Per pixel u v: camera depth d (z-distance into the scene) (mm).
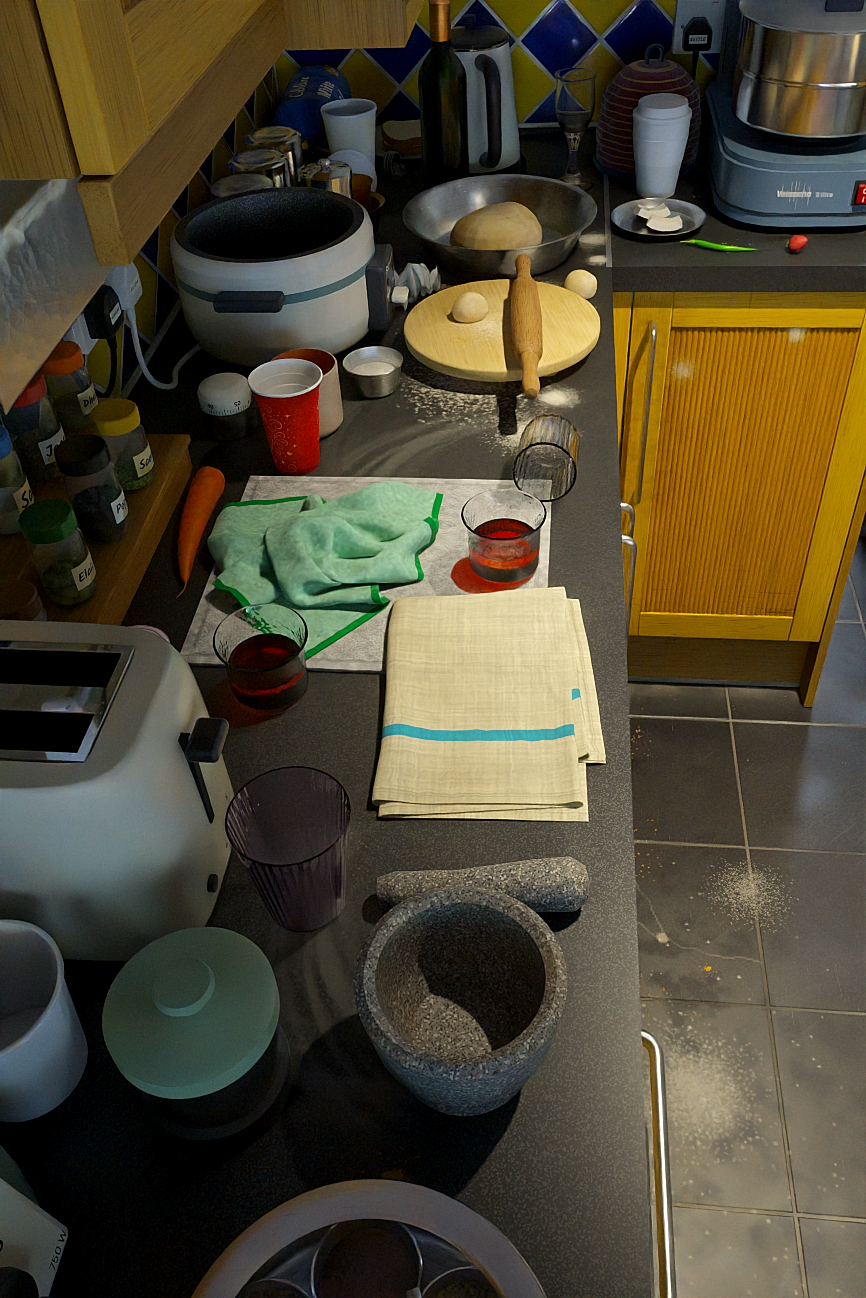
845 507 1816
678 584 1970
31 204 769
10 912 720
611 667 962
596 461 1201
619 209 1683
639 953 1767
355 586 1038
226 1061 601
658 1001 1704
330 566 1037
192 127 655
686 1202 1486
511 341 1334
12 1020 730
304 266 1271
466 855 822
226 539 1074
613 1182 644
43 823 653
